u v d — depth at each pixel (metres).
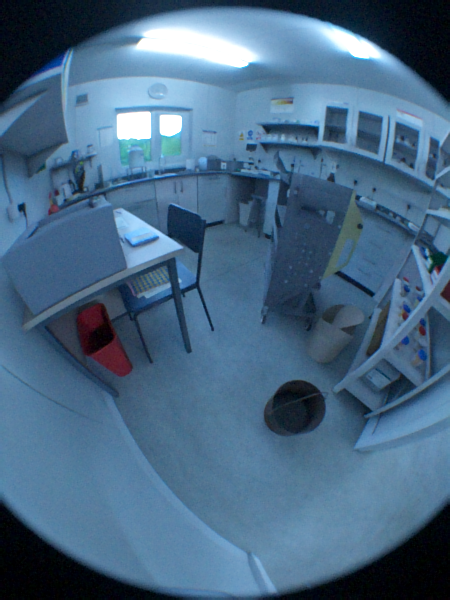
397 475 0.382
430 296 0.350
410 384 0.594
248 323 1.328
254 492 0.532
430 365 0.495
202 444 0.724
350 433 0.712
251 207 2.364
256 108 1.718
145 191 1.691
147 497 0.345
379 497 0.317
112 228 0.408
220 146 2.358
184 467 0.623
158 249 0.602
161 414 0.823
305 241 0.862
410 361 0.523
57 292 0.373
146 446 0.679
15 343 0.256
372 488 0.393
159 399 0.886
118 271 0.499
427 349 0.548
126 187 1.513
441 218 0.387
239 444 0.731
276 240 1.024
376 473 0.463
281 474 0.598
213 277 1.725
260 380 1.006
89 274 0.428
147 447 0.676
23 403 0.185
